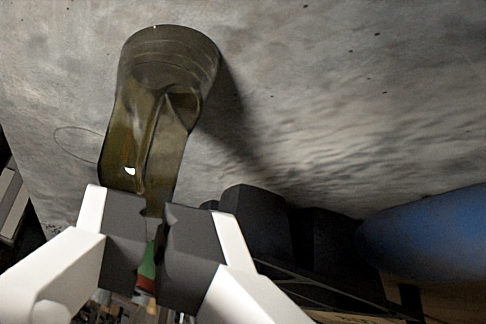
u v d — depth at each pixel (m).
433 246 0.104
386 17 0.085
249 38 0.107
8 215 2.565
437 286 0.181
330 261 0.163
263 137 0.149
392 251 0.118
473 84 0.091
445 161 0.118
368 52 0.095
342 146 0.133
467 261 0.097
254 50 0.110
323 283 0.152
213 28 0.109
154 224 0.357
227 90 0.132
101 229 0.059
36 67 0.176
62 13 0.132
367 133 0.122
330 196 0.168
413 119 0.108
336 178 0.153
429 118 0.105
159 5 0.110
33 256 0.052
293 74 0.112
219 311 0.054
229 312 0.051
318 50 0.101
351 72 0.103
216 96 0.138
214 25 0.108
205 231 0.060
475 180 0.120
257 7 0.097
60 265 0.050
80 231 0.058
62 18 0.135
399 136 0.117
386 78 0.100
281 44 0.104
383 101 0.107
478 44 0.082
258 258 0.160
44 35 0.149
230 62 0.119
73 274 0.053
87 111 0.195
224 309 0.052
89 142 0.234
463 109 0.098
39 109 0.220
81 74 0.164
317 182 0.162
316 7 0.090
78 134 0.230
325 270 0.161
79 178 0.321
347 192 0.159
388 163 0.131
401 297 0.196
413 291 0.193
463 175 0.120
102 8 0.121
